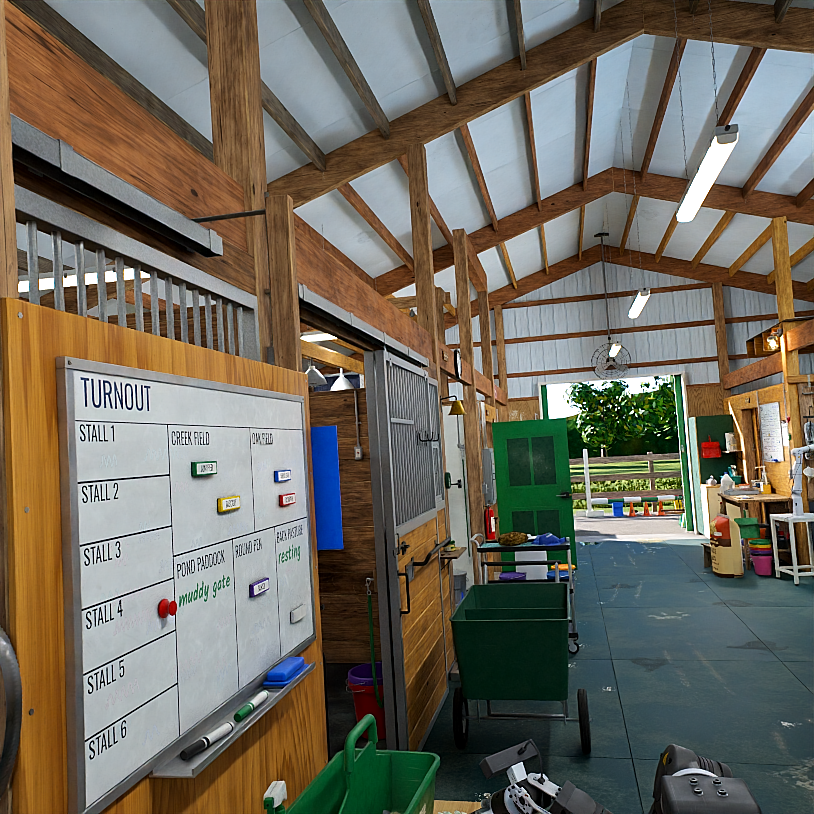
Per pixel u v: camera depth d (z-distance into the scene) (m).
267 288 2.617
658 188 9.379
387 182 7.385
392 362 4.186
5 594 0.894
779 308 9.052
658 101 7.535
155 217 1.794
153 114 4.771
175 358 1.286
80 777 0.957
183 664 1.219
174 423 1.243
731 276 12.682
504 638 3.887
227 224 2.408
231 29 2.593
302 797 1.603
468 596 4.646
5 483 0.902
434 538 5.084
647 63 6.880
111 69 4.348
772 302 12.684
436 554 5.133
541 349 13.481
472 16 5.310
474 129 7.009
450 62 5.762
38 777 0.907
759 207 9.117
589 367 13.208
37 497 0.934
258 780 1.491
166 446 1.213
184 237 2.023
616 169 9.499
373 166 6.285
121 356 1.130
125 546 1.085
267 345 2.578
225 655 1.363
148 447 1.162
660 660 5.704
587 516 16.283
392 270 10.084
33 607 0.915
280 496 1.658
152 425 1.177
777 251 9.025
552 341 13.445
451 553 5.518
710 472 12.024
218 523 1.371
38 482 0.937
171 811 1.181
